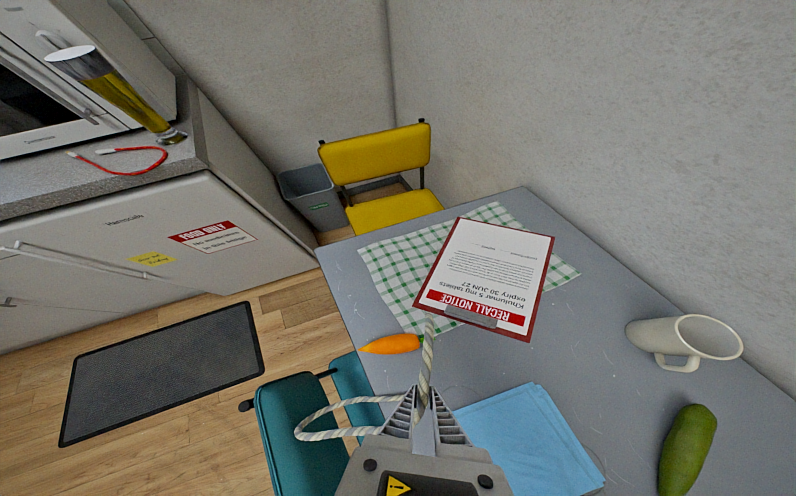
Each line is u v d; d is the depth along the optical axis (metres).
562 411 0.376
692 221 0.370
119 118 0.558
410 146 0.768
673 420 0.360
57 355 1.196
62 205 0.568
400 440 0.128
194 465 0.922
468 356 0.428
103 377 1.116
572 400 0.382
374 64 0.946
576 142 0.466
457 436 0.139
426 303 0.479
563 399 0.384
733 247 0.344
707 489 0.320
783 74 0.246
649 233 0.432
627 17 0.323
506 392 0.392
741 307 0.369
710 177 0.329
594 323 0.441
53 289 0.822
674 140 0.342
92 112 0.532
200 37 0.722
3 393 1.117
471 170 0.834
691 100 0.309
